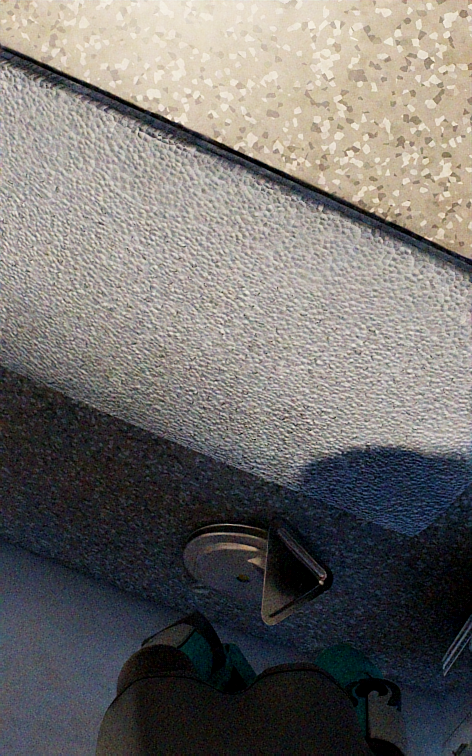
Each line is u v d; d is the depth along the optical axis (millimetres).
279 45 186
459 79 187
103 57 193
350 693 222
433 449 260
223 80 194
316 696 163
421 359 235
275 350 241
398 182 208
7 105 193
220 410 261
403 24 180
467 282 213
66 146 199
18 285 237
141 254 222
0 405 292
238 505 313
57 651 340
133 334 244
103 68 195
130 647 362
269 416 261
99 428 292
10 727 301
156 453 297
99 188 207
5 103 192
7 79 188
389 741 192
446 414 248
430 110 193
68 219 217
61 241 223
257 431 265
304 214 205
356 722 167
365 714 206
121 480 313
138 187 205
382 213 215
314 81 192
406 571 331
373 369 241
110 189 207
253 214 207
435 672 399
